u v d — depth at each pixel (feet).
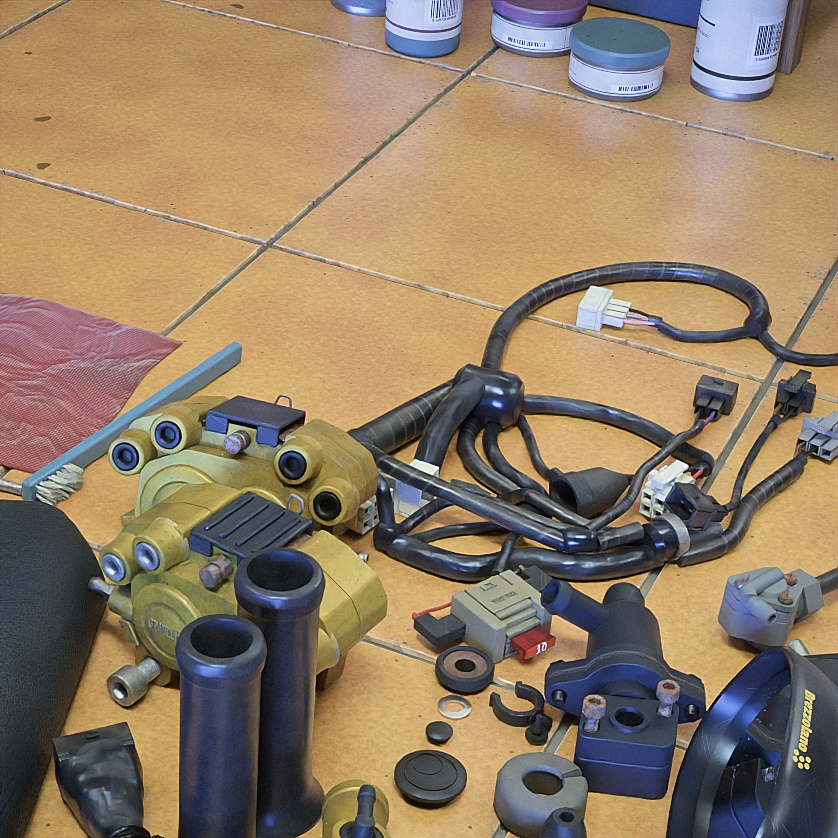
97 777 2.749
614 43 5.021
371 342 3.957
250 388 3.781
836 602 3.341
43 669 2.868
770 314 4.165
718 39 5.034
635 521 3.499
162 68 5.028
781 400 3.808
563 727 3.044
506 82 5.119
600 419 3.752
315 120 4.828
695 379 3.922
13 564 3.011
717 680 3.147
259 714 2.564
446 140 4.784
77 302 4.010
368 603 2.885
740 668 3.176
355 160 4.655
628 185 4.642
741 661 3.191
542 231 4.415
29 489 3.396
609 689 2.958
